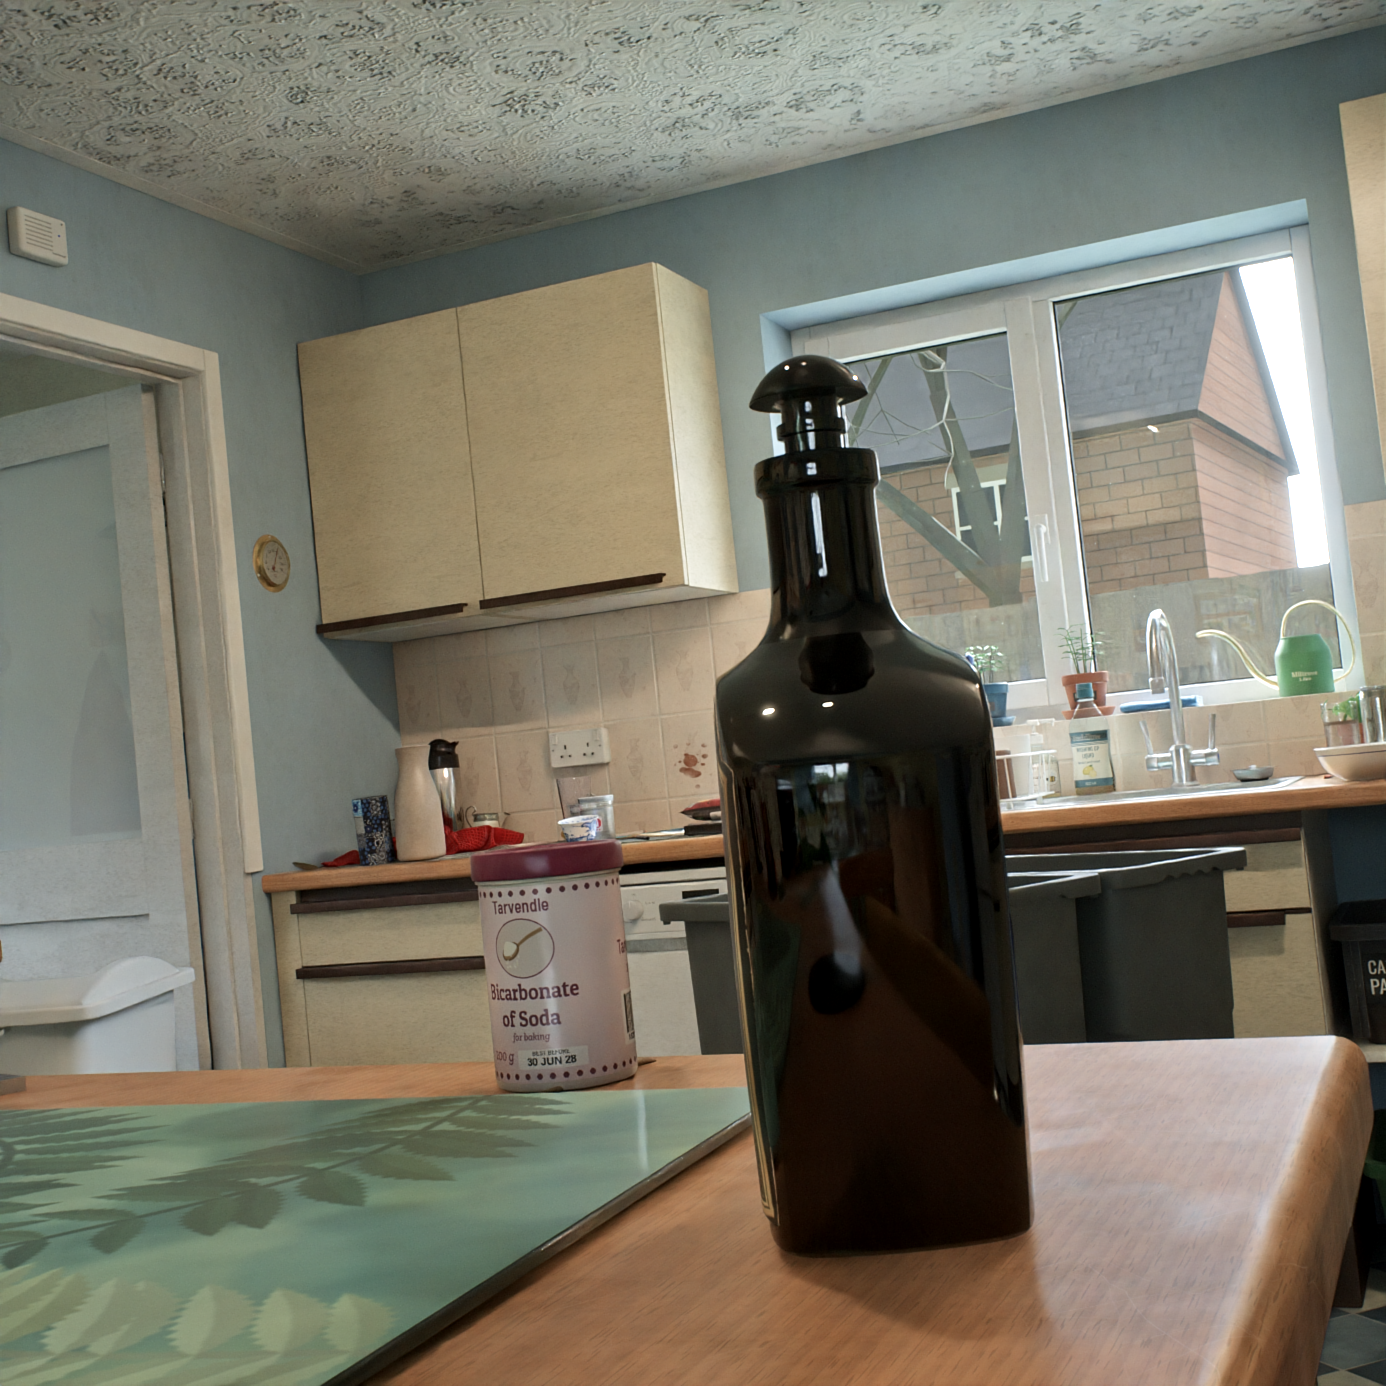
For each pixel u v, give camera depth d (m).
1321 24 3.542
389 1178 0.534
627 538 3.898
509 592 4.018
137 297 3.759
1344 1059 0.616
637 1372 0.356
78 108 3.350
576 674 4.286
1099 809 3.171
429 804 3.812
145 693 3.917
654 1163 0.518
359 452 4.185
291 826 4.035
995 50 3.510
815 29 3.324
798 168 4.073
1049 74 3.664
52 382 4.972
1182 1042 0.670
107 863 3.963
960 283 4.017
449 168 3.862
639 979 3.549
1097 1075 0.621
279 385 4.187
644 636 4.213
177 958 3.874
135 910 3.927
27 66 3.148
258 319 4.142
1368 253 3.285
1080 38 3.492
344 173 3.829
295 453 4.215
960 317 4.098
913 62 3.529
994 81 3.672
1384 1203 3.072
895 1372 0.341
